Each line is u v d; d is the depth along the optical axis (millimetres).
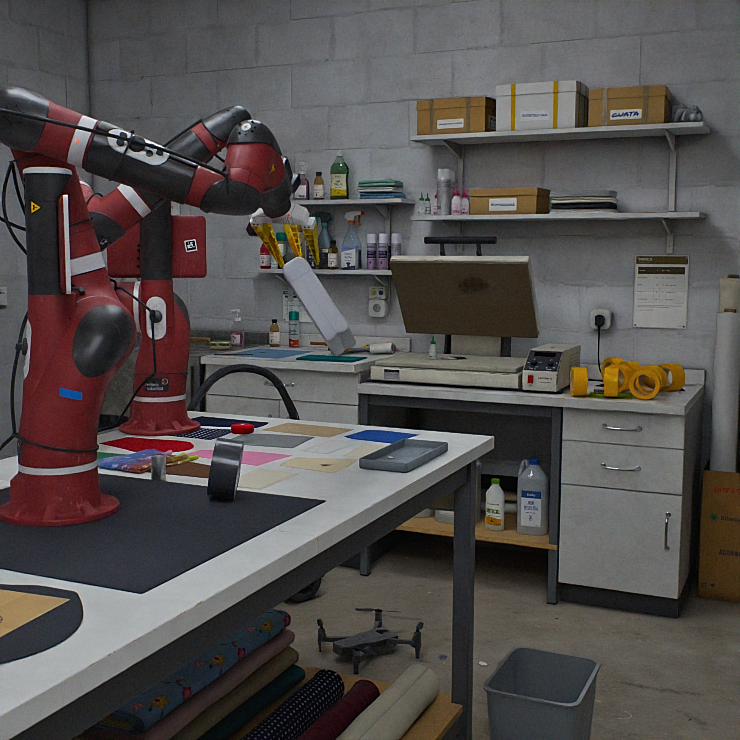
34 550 1553
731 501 3841
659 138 4075
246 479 2037
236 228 4962
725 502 3851
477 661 3316
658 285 4137
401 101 4523
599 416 3696
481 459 4553
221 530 1665
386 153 4584
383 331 4689
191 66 4967
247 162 1796
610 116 3905
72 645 1184
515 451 4482
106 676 1157
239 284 4992
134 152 1716
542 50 4232
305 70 4709
